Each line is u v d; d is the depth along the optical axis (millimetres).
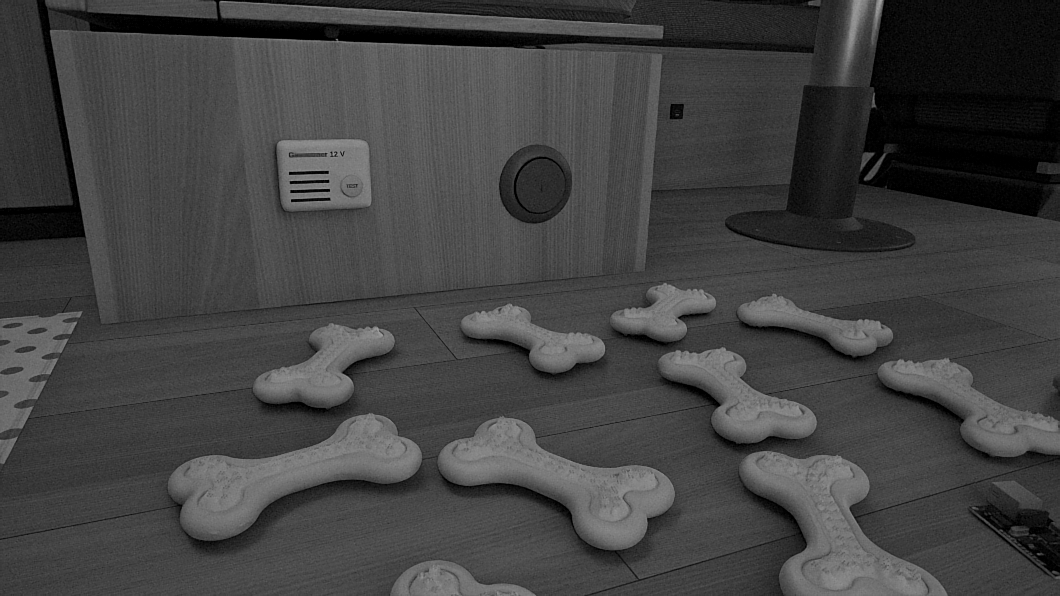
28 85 927
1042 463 481
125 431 491
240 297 730
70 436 483
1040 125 1457
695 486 443
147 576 354
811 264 978
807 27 1598
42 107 940
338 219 746
